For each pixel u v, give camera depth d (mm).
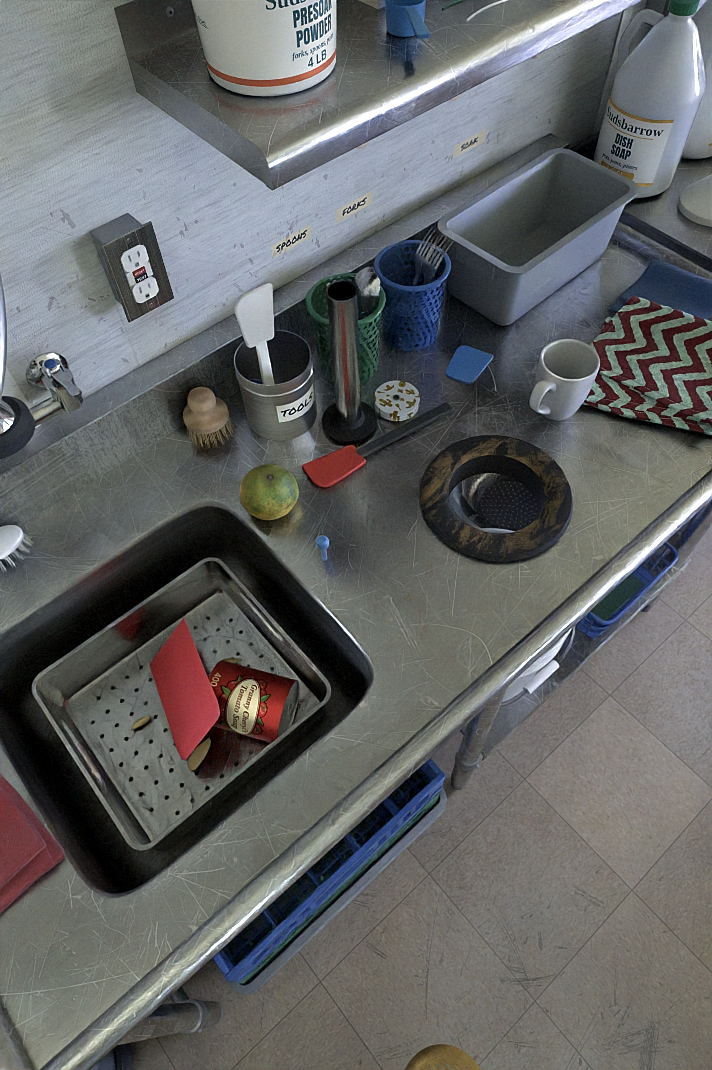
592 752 1706
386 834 1339
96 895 777
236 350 1041
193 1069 1407
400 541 1002
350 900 1439
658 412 1087
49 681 998
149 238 881
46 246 849
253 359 1089
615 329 1172
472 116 1186
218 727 978
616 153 1311
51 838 804
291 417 1064
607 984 1460
